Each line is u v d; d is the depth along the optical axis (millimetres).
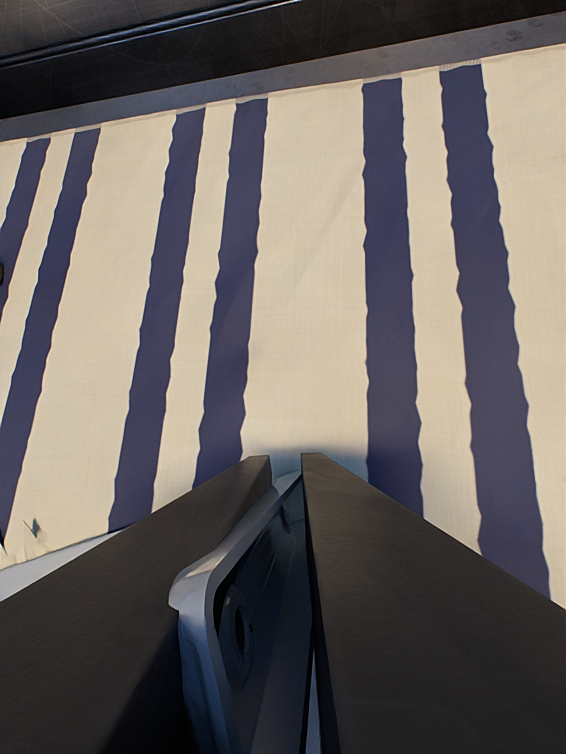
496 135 135
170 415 133
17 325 161
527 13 173
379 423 116
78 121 192
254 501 56
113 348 146
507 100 138
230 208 153
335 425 119
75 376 147
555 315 114
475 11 173
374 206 138
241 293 140
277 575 56
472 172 133
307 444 119
